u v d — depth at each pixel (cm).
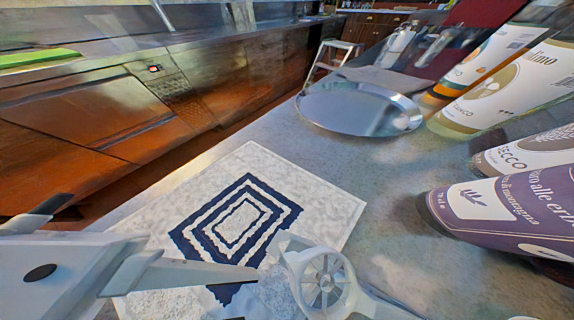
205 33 100.6
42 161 65.6
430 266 13.9
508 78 17.4
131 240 7.3
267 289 12.5
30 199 69.7
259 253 14.2
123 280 6.1
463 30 113.2
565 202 7.8
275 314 11.5
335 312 8.8
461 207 12.4
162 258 8.3
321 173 21.1
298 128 28.3
